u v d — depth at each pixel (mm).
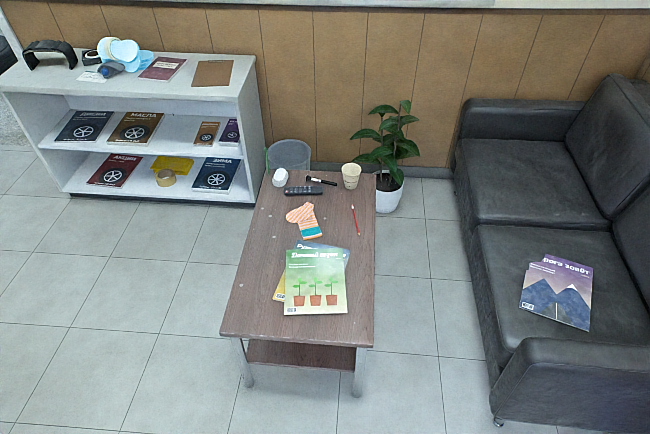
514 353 1322
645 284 1475
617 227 1650
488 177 1958
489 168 2006
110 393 1754
